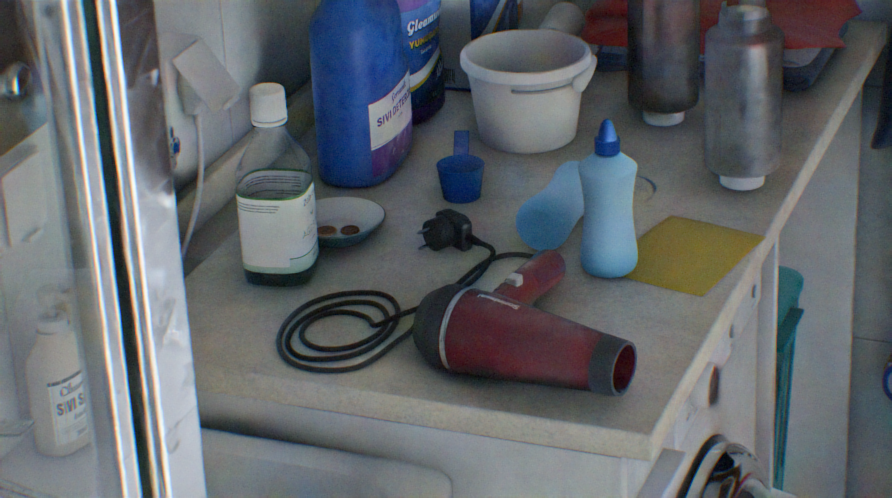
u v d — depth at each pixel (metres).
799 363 3.238
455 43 2.791
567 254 2.377
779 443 3.046
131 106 0.660
